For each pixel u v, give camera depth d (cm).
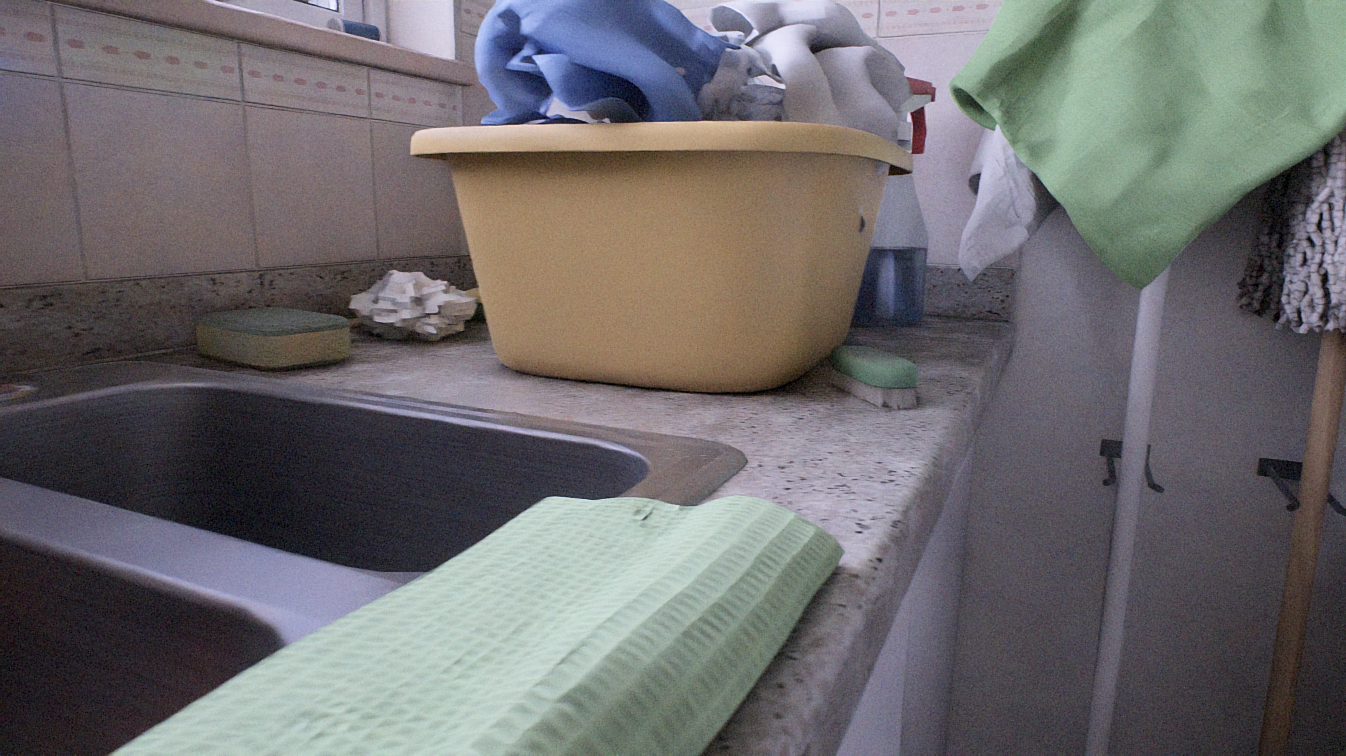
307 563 28.9
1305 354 87.0
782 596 24.6
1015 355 98.9
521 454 46.6
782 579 25.3
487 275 59.9
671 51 55.5
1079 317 95.3
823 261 56.9
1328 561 89.4
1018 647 105.0
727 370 55.2
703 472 39.2
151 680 28.2
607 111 51.4
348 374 61.3
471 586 26.2
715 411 52.1
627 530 30.3
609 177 52.8
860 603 27.8
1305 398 87.6
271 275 77.2
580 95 51.9
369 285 88.3
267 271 76.9
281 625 24.8
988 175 85.7
